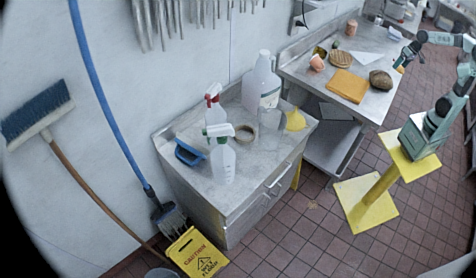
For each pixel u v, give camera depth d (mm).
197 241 997
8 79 339
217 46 976
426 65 3606
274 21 1221
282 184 1346
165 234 1107
